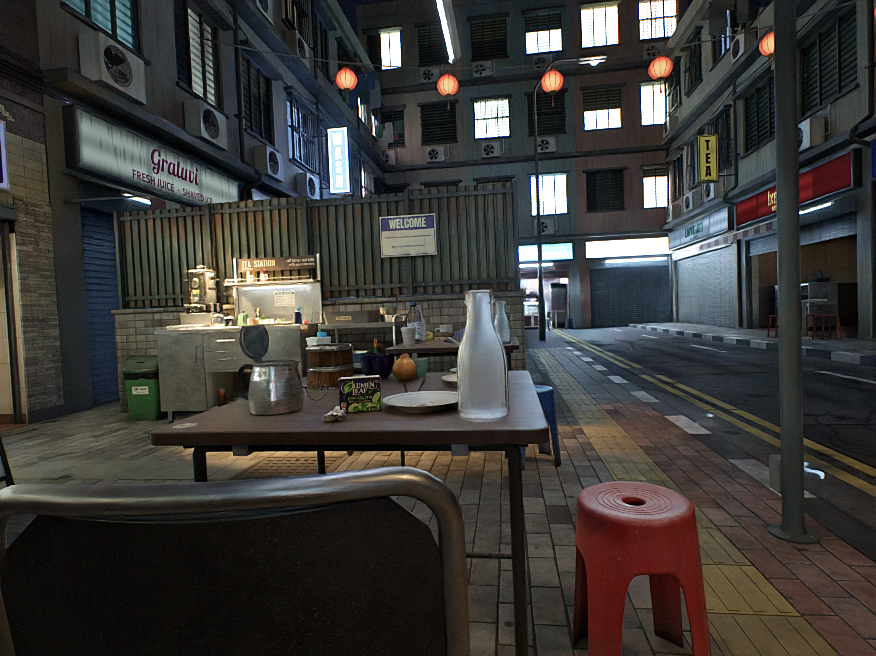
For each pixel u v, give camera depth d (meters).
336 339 4.869
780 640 1.401
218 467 3.256
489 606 1.619
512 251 4.877
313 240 5.168
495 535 2.120
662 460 3.024
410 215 4.938
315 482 0.363
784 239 1.954
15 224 4.927
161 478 3.077
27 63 5.121
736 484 2.588
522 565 0.927
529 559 1.912
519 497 0.922
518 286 4.829
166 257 5.373
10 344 4.966
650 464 2.958
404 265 5.028
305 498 0.360
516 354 4.805
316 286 4.978
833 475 2.654
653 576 1.424
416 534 0.392
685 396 4.987
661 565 1.146
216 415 1.087
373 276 5.092
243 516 0.364
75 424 4.867
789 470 1.983
